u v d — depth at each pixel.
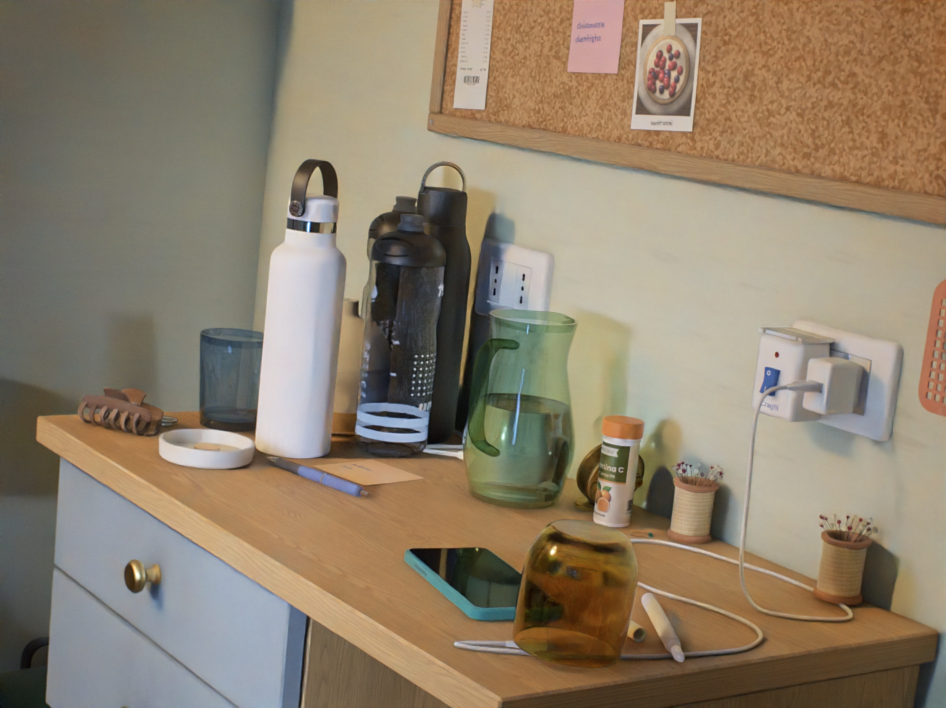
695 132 1.593
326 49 2.140
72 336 2.162
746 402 1.560
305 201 1.689
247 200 2.260
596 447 1.619
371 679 1.474
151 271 2.204
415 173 1.985
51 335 2.146
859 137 1.434
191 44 2.174
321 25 2.149
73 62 2.094
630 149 1.659
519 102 1.807
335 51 2.123
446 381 1.823
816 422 1.492
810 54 1.477
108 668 1.706
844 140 1.447
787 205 1.517
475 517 1.574
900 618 1.403
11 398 2.133
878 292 1.434
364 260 2.075
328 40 2.136
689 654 1.258
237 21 2.203
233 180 2.243
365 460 1.739
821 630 1.352
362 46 2.073
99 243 2.158
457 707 1.180
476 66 1.866
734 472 1.574
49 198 2.111
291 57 2.210
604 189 1.716
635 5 1.658
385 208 2.037
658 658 1.248
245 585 1.473
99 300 2.172
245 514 1.506
